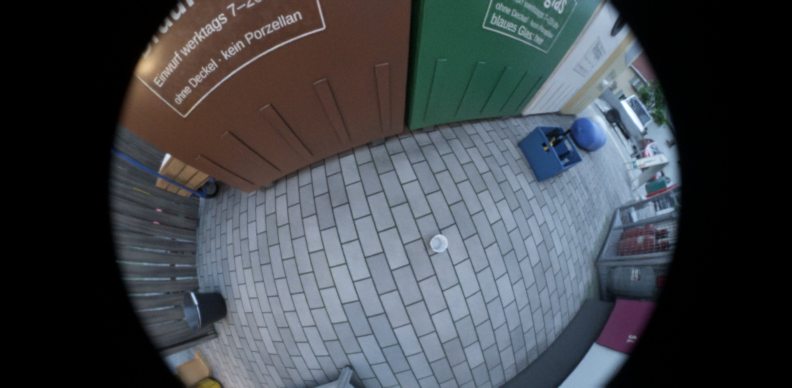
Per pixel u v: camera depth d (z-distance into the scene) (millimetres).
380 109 575
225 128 300
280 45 208
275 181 778
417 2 231
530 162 814
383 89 484
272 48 203
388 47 336
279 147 524
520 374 309
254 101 300
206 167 350
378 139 818
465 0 199
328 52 290
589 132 732
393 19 252
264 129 410
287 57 247
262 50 192
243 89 246
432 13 246
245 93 260
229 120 290
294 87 340
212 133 275
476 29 296
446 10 236
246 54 173
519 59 412
